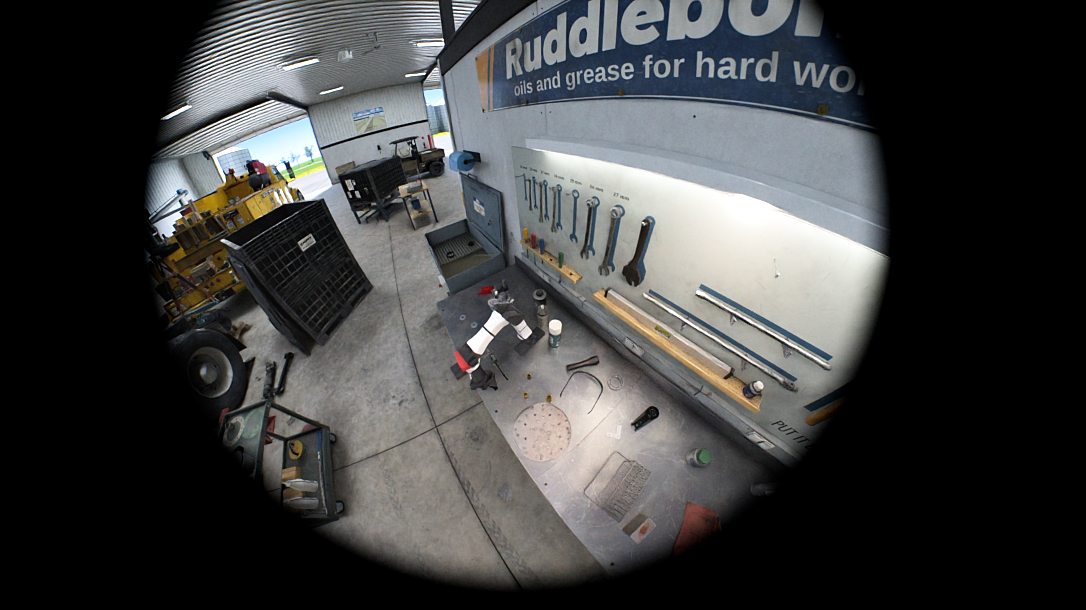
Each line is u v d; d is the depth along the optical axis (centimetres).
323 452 74.3
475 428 121.5
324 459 70.5
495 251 191.0
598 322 101.2
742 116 30.6
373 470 82.9
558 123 82.3
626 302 77.0
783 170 26.6
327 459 72.6
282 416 96.9
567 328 111.9
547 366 93.1
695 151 43.6
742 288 39.3
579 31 54.2
